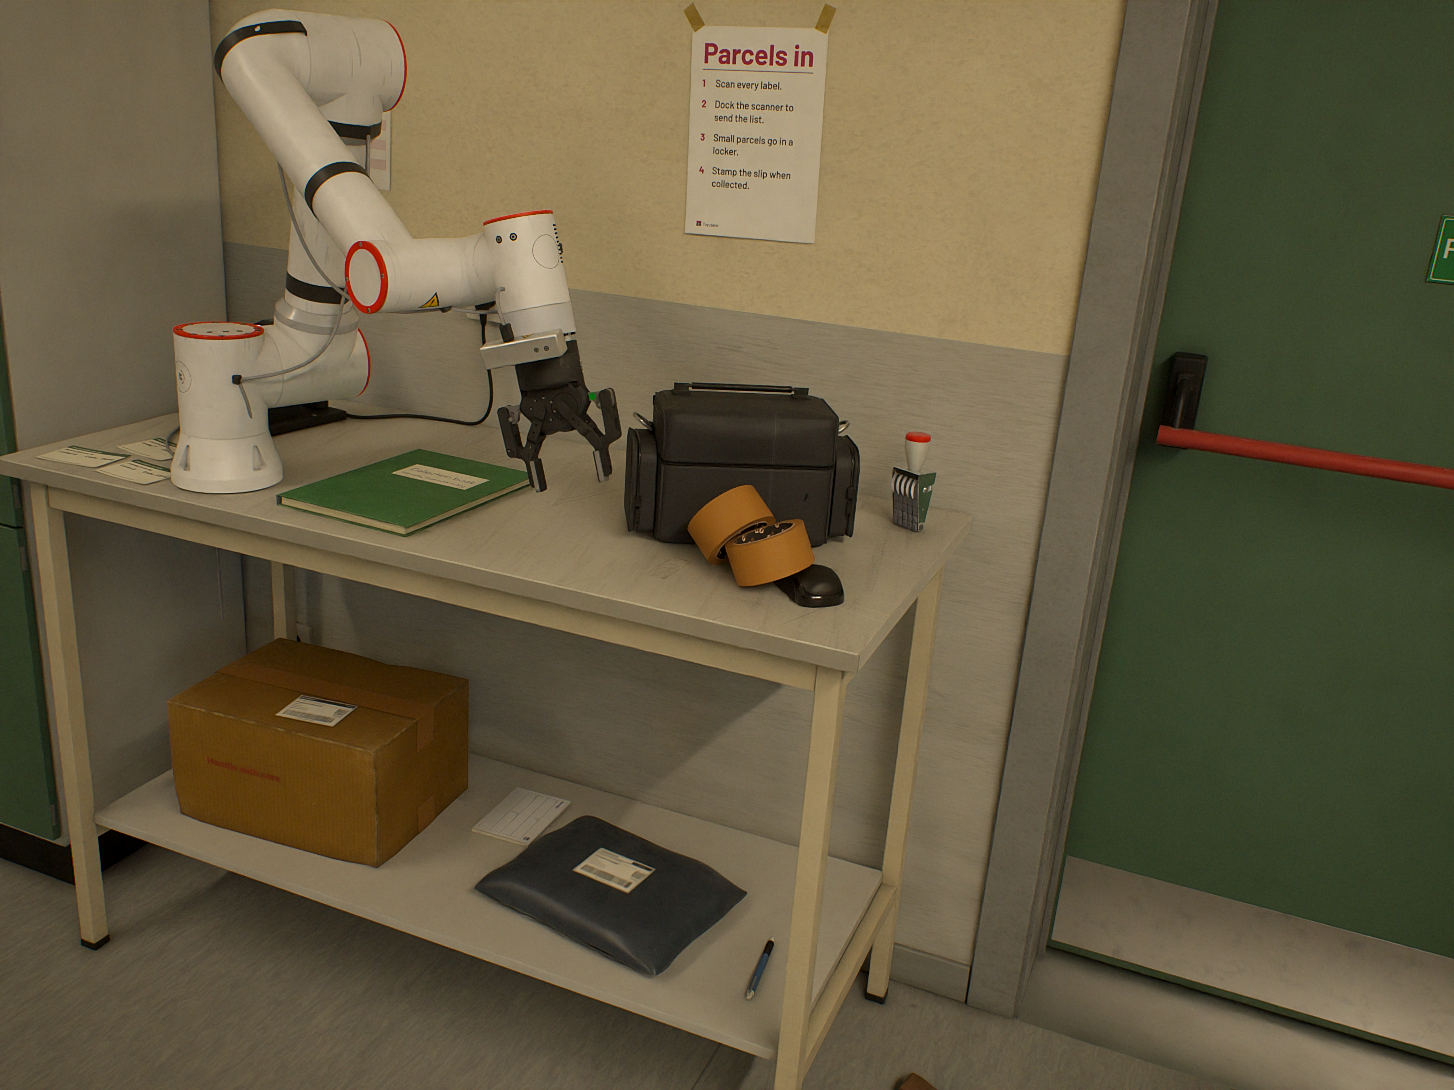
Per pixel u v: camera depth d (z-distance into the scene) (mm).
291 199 2245
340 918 2258
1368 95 1752
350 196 1441
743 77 1871
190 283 2252
